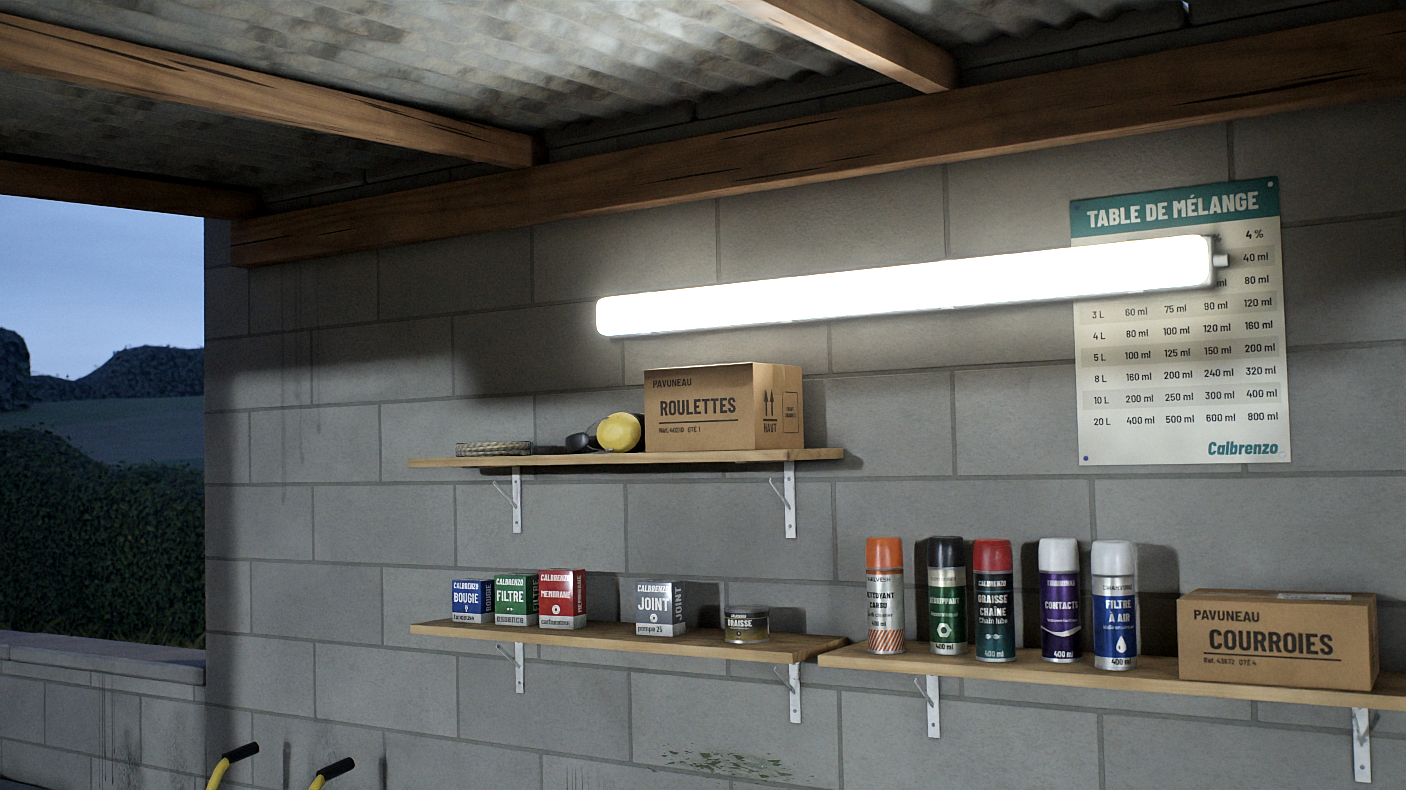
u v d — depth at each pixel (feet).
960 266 7.474
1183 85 6.870
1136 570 7.130
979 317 7.670
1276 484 6.748
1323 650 6.001
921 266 7.625
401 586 10.245
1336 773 6.553
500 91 8.366
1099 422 7.257
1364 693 5.860
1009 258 7.322
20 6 6.246
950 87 7.612
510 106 8.622
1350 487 6.556
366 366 10.531
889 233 8.005
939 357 7.802
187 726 11.696
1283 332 6.743
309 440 10.887
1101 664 6.672
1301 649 6.050
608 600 9.118
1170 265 6.823
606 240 9.214
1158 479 7.079
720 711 8.585
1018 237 7.551
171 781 11.806
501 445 8.911
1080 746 7.272
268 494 11.159
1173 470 7.037
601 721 9.124
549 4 6.559
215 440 11.579
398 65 7.636
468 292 9.933
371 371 10.497
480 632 8.801
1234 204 6.893
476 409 9.855
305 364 10.940
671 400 8.036
